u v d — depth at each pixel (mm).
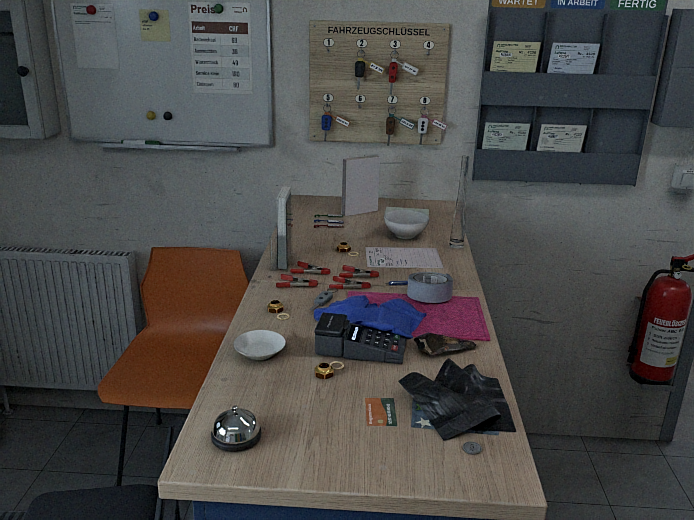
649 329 2413
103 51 2279
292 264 1836
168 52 2267
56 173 2475
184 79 2299
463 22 2180
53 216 2543
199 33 2236
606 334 2583
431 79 2239
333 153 2377
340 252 1923
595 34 2164
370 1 2174
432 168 2375
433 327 1506
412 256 1904
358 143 2357
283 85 2296
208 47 2251
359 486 1035
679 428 2829
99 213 2526
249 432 1106
